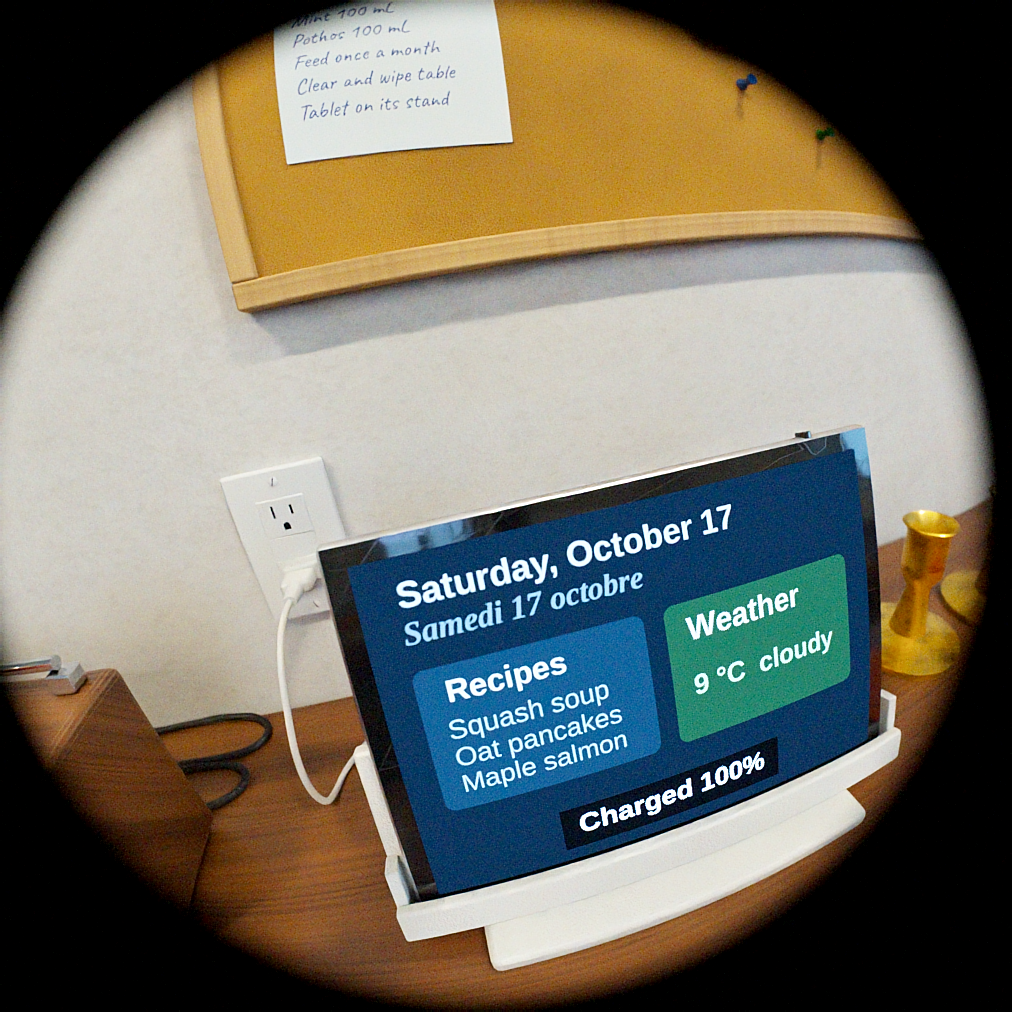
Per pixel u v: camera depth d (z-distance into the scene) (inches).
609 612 7.08
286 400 11.12
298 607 12.77
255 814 10.35
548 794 7.17
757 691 7.51
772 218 10.86
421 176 9.53
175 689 13.25
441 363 11.46
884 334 13.36
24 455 10.26
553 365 11.96
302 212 9.37
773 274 12.09
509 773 7.06
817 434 7.43
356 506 12.32
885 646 11.12
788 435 13.93
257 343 10.56
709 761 7.49
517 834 7.15
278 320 10.48
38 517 10.84
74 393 10.08
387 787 6.86
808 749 7.76
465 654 6.85
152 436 10.80
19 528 10.81
